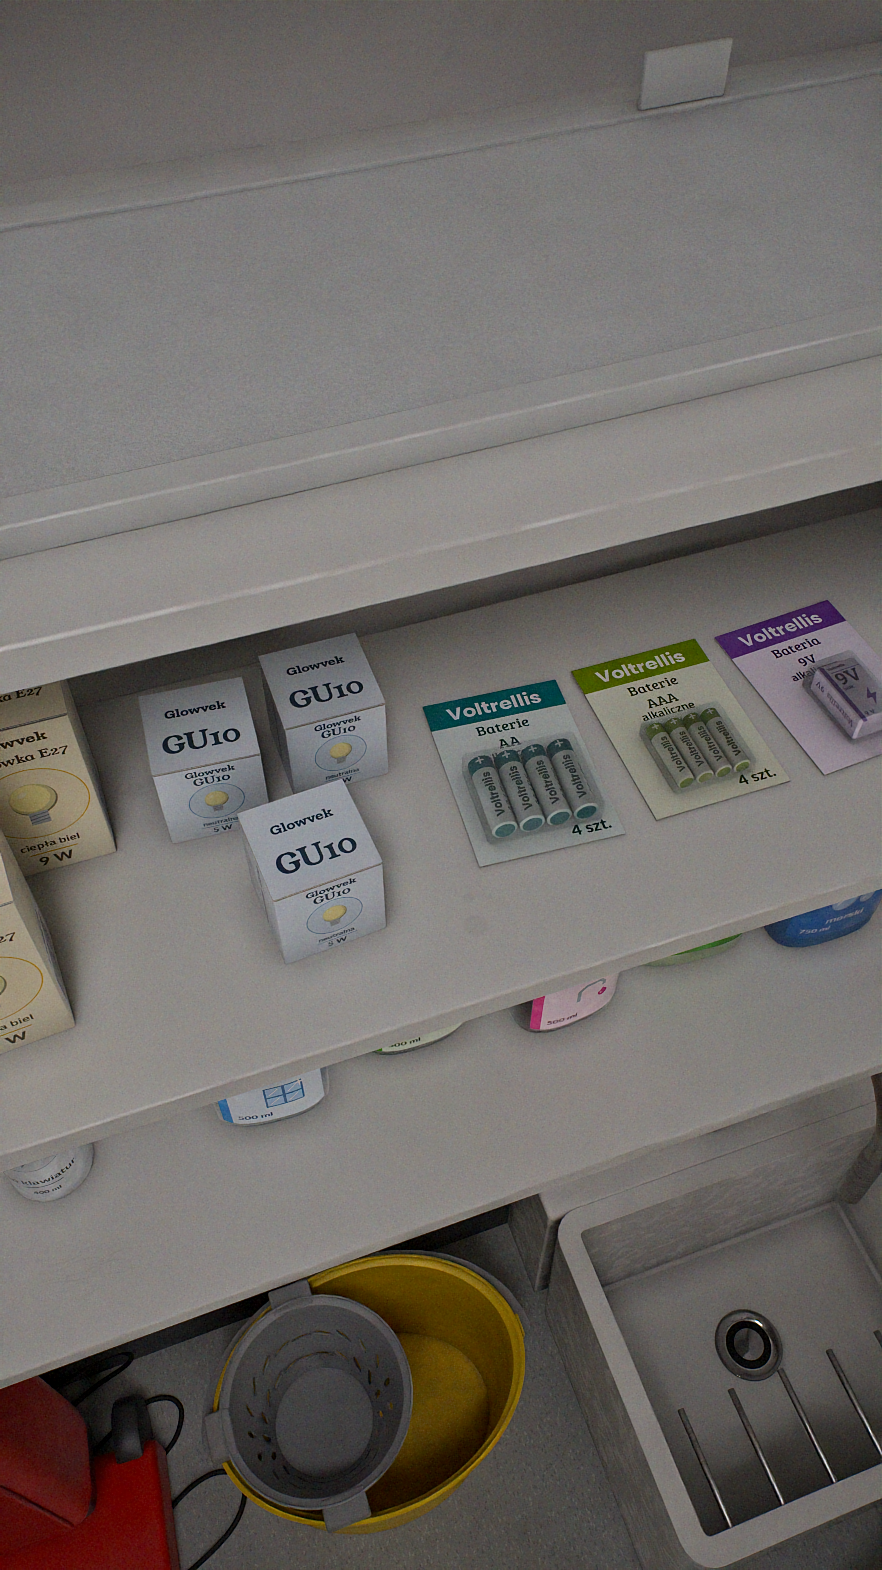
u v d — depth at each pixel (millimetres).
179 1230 849
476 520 382
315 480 388
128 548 373
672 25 569
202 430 393
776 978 970
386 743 686
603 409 408
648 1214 1557
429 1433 1664
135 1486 1550
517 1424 1674
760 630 777
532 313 434
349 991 622
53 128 513
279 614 373
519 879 663
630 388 406
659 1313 1732
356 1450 1514
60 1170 835
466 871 667
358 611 781
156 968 630
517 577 806
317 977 627
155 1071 595
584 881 663
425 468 397
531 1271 1750
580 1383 1628
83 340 423
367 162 496
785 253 458
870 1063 927
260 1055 600
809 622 781
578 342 423
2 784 604
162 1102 586
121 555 371
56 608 357
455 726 727
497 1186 868
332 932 625
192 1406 1687
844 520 844
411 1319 1698
